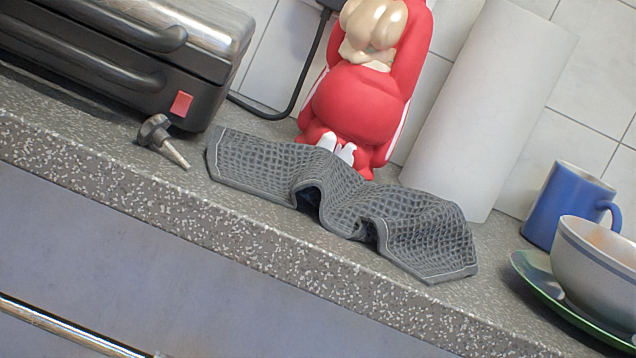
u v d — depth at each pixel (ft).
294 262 2.403
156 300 3.974
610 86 3.743
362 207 2.673
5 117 2.286
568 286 2.791
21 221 3.867
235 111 3.404
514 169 3.827
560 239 2.835
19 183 3.823
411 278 2.501
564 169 3.502
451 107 3.389
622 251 3.098
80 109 2.576
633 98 3.758
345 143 3.175
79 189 2.339
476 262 2.787
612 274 2.669
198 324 4.007
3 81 2.496
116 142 2.448
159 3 2.624
